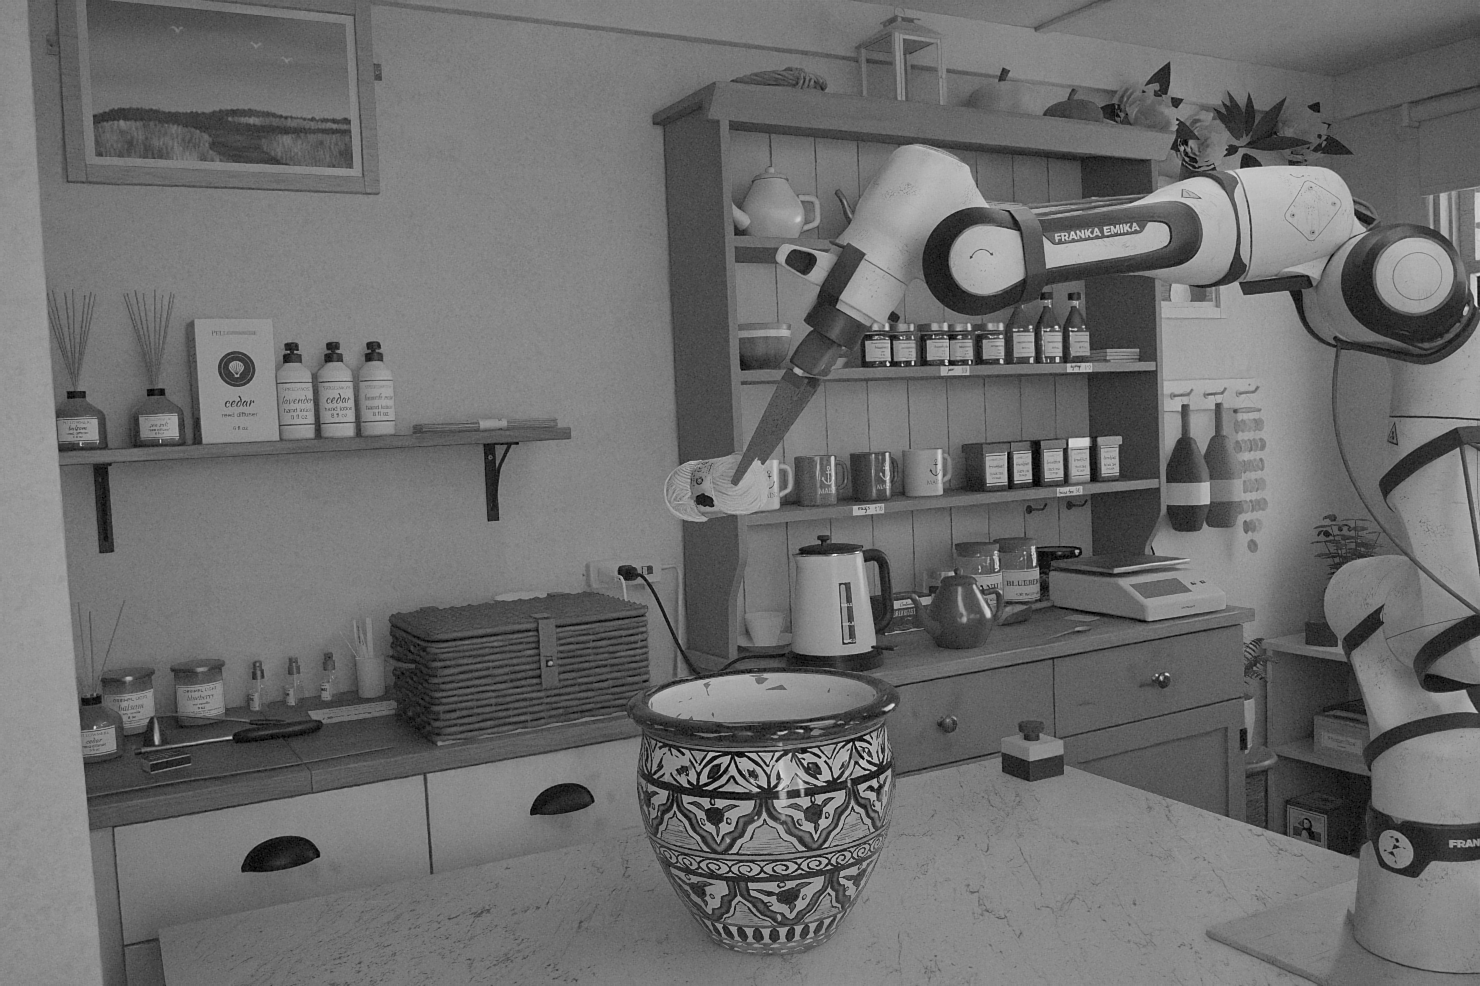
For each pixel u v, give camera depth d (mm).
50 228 1981
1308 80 3429
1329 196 1179
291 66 2144
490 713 1842
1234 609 2710
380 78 2226
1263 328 3410
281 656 2178
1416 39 3135
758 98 2298
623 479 2488
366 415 2136
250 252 2132
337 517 2218
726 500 1310
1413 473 1188
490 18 2324
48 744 730
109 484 2036
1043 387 2986
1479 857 1180
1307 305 1262
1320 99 3456
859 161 2707
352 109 2197
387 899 1521
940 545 2849
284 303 2162
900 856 1595
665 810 1282
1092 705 2499
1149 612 2584
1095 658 2499
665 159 2510
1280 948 1251
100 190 2014
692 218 2409
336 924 1449
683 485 1332
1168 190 1196
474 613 1981
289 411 2067
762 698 1495
